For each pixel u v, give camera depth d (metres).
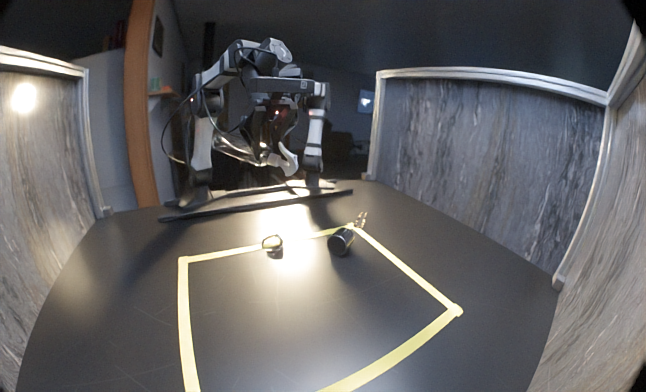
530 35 1.073
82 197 0.515
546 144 0.425
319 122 0.883
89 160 0.536
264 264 0.528
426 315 0.384
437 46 2.468
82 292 0.302
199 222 0.690
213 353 0.288
